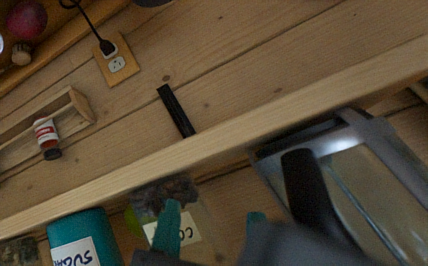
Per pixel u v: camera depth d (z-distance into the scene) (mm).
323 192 166
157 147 449
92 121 516
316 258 63
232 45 418
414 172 172
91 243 294
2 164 631
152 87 477
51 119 547
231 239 365
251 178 367
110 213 472
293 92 201
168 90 453
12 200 606
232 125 218
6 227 331
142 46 506
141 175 251
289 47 376
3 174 641
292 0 386
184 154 234
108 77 524
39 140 525
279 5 394
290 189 182
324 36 356
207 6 453
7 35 585
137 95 490
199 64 440
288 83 367
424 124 292
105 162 496
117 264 295
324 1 365
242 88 397
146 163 251
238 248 359
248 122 212
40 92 633
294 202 172
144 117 473
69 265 290
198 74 438
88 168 514
